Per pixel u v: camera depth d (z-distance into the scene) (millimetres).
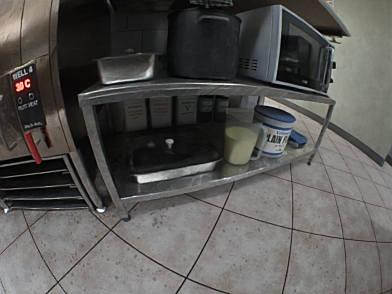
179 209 550
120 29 708
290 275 291
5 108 166
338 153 947
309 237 400
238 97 1258
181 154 531
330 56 416
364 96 875
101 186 606
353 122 1091
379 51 478
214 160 504
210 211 547
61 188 447
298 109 1903
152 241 425
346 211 455
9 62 126
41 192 400
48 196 396
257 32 388
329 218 451
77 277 248
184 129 692
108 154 820
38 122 230
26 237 271
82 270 276
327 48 380
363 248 248
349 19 647
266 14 322
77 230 396
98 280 266
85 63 363
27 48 140
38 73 184
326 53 401
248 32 426
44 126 244
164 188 473
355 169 741
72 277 240
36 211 393
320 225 433
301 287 240
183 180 510
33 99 201
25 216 345
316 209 510
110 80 288
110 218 476
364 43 626
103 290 242
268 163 606
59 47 189
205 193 627
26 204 376
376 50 511
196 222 503
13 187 303
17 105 183
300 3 342
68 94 267
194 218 518
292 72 398
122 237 419
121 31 719
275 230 456
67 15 176
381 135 727
